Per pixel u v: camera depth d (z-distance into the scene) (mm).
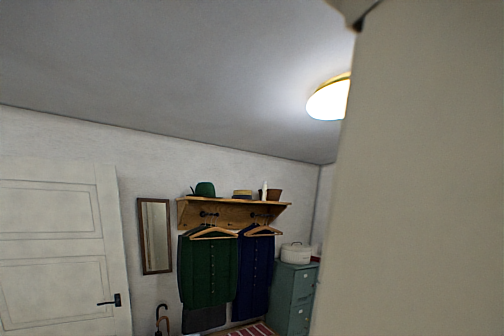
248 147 1652
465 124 220
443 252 245
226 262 1660
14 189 1066
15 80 853
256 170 1850
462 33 217
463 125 222
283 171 1992
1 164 1024
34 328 1259
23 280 1179
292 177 2062
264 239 1952
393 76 273
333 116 914
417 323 274
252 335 2013
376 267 313
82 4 530
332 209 383
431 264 256
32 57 721
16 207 1087
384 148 289
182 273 1508
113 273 1337
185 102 994
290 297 1941
